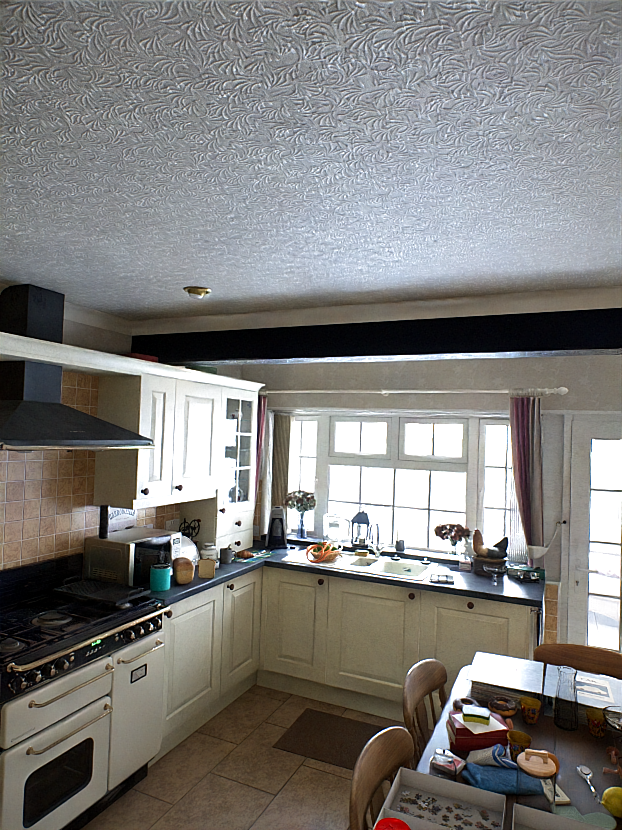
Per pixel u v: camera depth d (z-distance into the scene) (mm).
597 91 1020
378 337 2768
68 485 3020
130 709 2593
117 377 3139
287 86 1037
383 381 4110
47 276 2418
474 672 2270
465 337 2589
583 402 3543
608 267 2033
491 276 2194
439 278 2246
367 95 1056
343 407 4237
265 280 2361
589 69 961
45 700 2161
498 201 1504
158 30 902
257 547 4214
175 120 1164
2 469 2662
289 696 3742
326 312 2855
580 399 3551
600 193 1435
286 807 2630
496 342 2529
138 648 2634
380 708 3513
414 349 2691
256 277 2322
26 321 2541
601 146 1208
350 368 4225
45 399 2635
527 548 3530
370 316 2777
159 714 2784
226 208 1613
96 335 3189
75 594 2721
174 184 1468
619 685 2197
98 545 3055
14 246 2025
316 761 3008
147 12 865
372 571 3559
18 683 2056
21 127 1212
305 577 3695
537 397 3564
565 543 3605
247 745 3139
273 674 3841
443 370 3927
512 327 2499
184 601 3042
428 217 1627
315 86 1034
